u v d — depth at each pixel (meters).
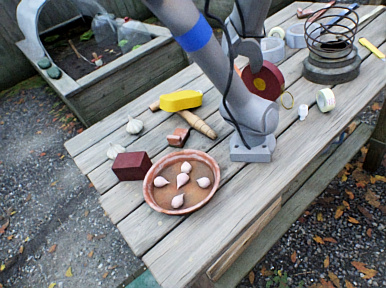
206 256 0.435
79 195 1.753
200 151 0.579
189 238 0.466
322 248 1.151
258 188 0.508
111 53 2.463
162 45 2.142
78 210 1.657
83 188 1.792
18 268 1.449
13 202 1.864
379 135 1.193
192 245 0.455
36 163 2.150
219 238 0.453
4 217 1.774
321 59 0.673
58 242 1.513
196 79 0.882
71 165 2.017
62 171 1.991
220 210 0.493
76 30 3.281
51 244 1.514
